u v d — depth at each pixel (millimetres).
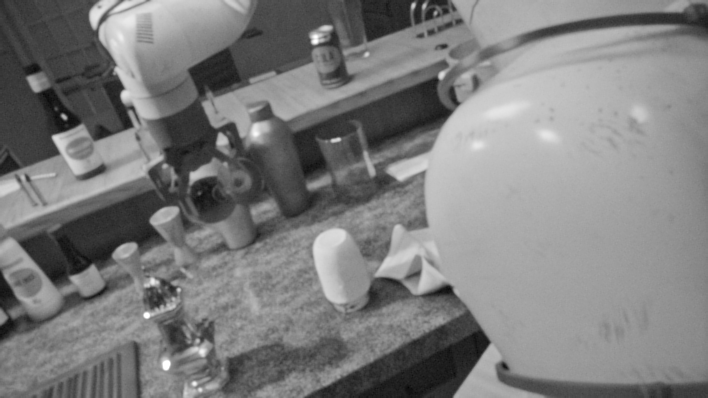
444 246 177
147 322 808
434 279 661
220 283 851
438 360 740
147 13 496
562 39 174
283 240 918
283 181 939
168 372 602
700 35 166
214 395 639
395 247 778
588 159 131
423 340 643
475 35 223
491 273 162
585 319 145
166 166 964
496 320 175
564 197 134
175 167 672
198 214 722
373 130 1183
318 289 770
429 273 662
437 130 1161
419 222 857
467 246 165
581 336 149
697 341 132
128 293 896
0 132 3626
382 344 642
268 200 1072
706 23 165
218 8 530
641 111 134
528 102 143
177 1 512
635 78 143
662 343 136
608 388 145
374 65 1182
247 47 5591
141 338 776
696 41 164
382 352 630
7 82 4235
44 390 718
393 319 675
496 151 145
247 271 861
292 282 802
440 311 666
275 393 617
